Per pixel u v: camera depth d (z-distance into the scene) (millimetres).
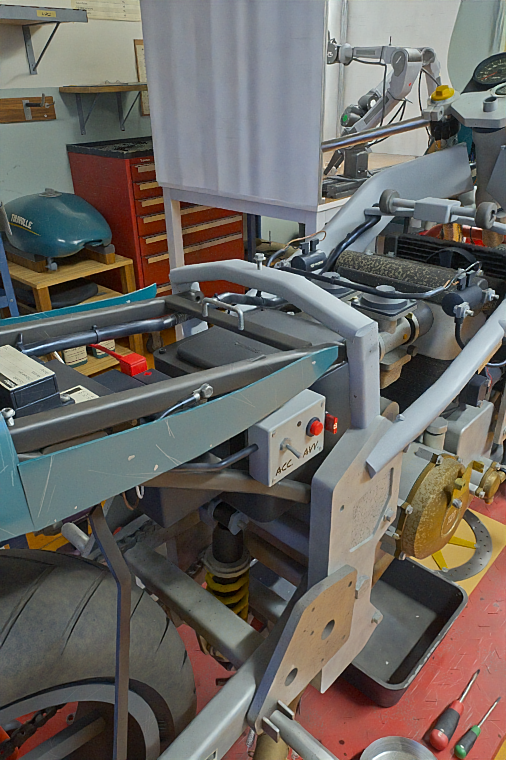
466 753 972
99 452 394
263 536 953
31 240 2285
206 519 902
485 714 1047
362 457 652
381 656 1149
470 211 892
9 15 1987
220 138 1945
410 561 1250
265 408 522
